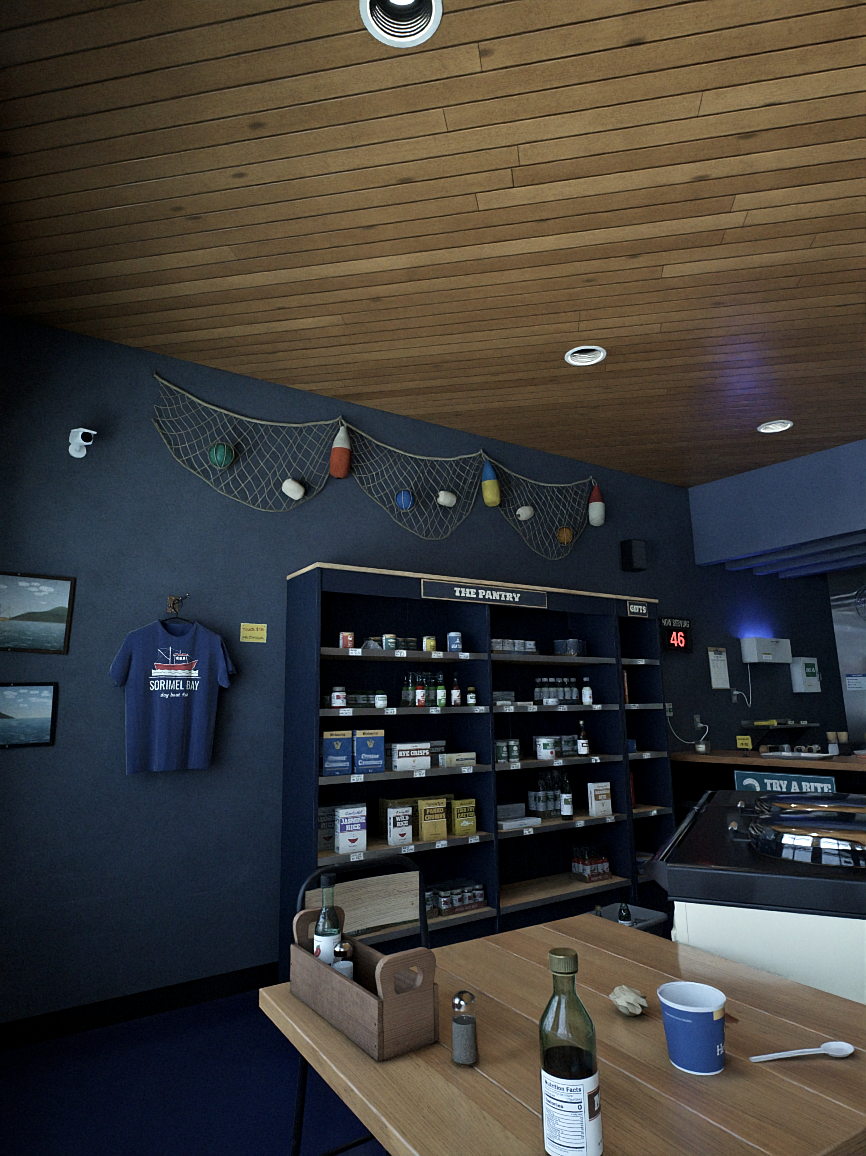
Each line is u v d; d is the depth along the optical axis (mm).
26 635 2842
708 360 3429
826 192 2267
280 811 3303
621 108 1940
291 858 3155
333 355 3385
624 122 1988
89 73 1833
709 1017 908
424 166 2157
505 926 3486
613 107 1937
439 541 4118
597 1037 1012
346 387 3745
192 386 3436
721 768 4403
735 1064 928
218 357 3408
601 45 1750
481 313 3003
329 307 2958
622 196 2287
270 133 2030
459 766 3533
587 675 4421
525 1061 947
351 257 2614
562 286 2800
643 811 4140
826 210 2352
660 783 4371
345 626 3657
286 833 3230
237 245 2545
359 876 3453
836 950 1328
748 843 1630
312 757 3067
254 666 3359
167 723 2960
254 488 3523
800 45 1749
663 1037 1008
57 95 1901
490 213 2370
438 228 2448
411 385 3719
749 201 2309
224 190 2263
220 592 3330
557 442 4576
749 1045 979
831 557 5386
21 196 2293
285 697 3398
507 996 1163
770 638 5646
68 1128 2081
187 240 2517
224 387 3530
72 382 3125
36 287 2815
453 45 1751
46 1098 2248
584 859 4021
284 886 3192
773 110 1946
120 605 3071
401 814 3298
